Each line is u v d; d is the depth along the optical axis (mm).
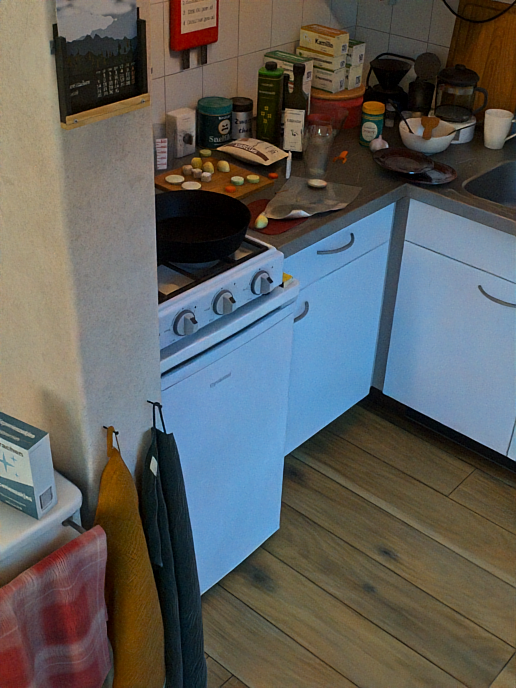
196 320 1733
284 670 2090
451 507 2580
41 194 1230
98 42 1134
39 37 1087
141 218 1334
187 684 1862
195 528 2063
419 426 2897
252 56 2625
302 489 2625
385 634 2189
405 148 2584
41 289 1338
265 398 2075
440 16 2733
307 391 2465
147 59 1215
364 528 2497
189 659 1820
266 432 2145
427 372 2625
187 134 2430
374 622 2219
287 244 2032
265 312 1906
